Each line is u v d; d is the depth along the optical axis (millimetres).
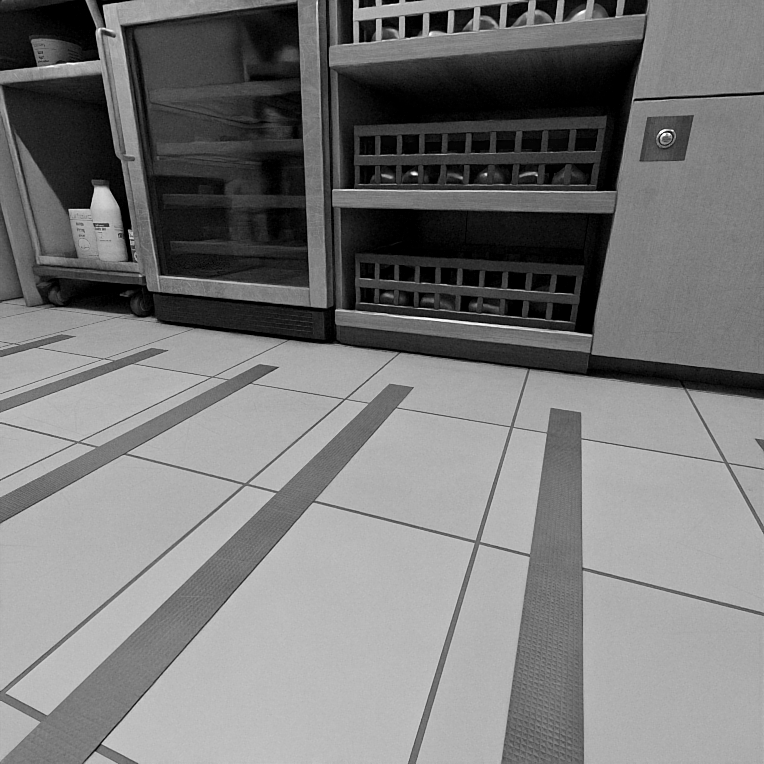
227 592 440
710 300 857
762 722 337
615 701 350
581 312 1234
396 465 654
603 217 1191
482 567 475
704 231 827
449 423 777
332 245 1125
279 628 406
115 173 1735
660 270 870
